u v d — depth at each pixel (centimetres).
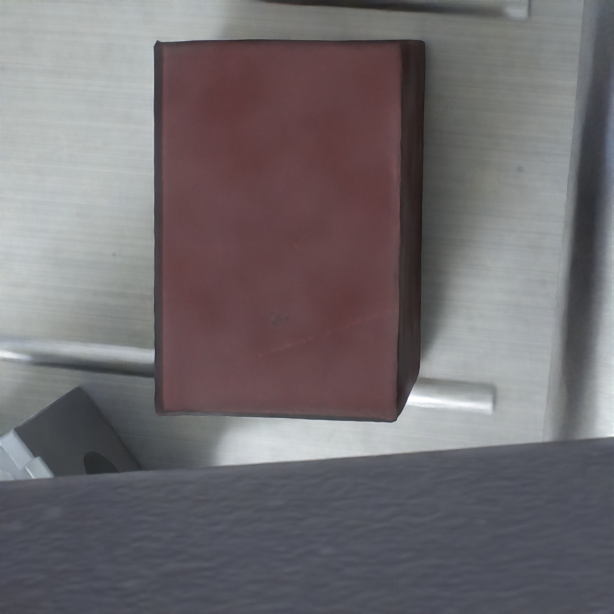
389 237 28.1
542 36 32.2
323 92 27.9
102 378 35.0
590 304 31.2
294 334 28.7
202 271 28.8
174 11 33.4
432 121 32.9
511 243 33.0
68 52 33.9
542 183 32.7
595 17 30.8
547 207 32.7
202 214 28.6
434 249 33.3
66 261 34.7
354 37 32.9
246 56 28.0
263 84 28.0
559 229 32.8
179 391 29.2
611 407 31.1
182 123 28.4
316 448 34.4
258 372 28.9
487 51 32.4
